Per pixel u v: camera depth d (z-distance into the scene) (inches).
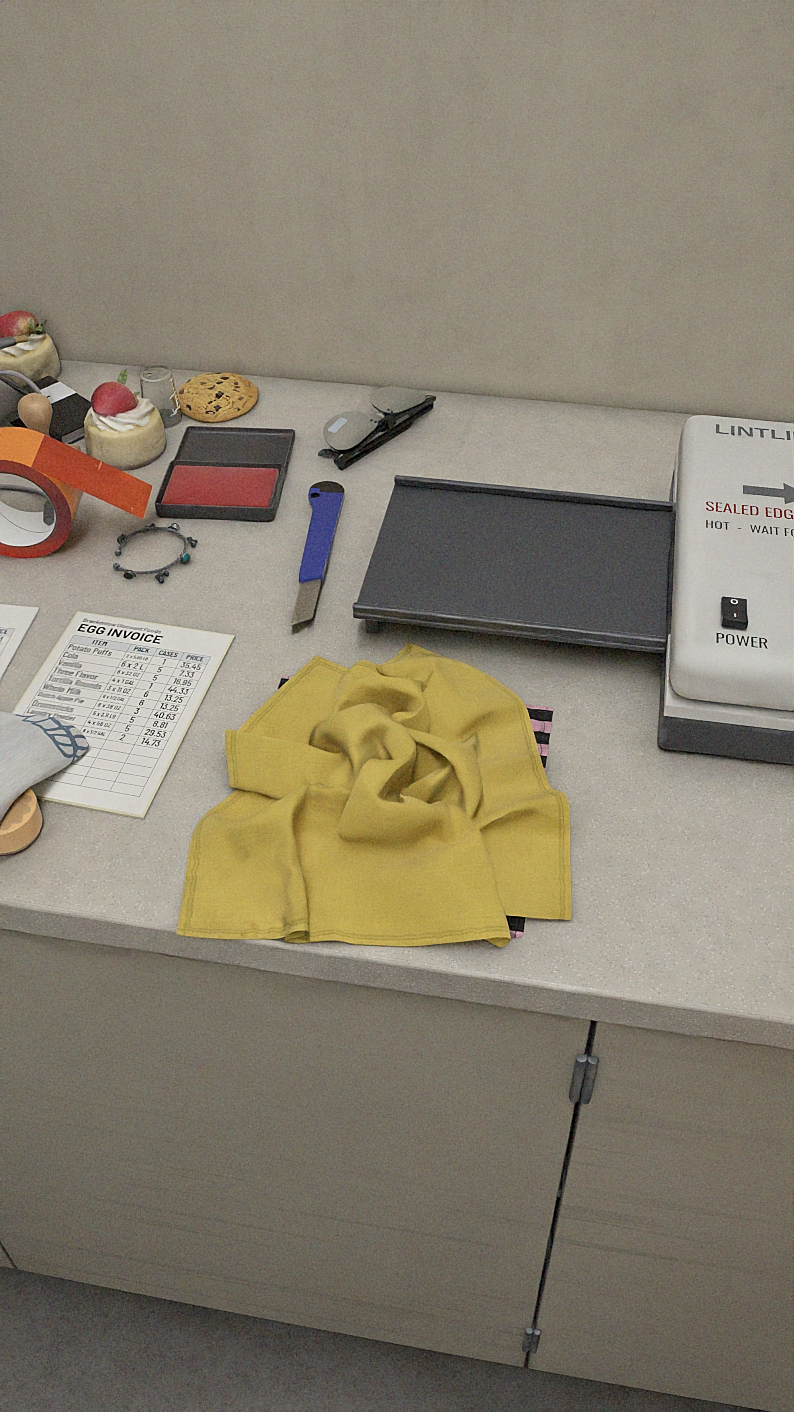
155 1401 55.61
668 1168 37.51
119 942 32.61
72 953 34.87
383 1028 34.64
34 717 35.96
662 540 40.60
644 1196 39.14
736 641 33.62
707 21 39.23
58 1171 46.59
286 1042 36.22
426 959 30.98
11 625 40.10
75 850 33.55
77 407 48.78
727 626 33.89
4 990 37.17
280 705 37.35
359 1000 33.82
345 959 31.19
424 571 39.53
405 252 46.65
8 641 39.54
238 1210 46.01
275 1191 44.11
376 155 44.25
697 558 36.27
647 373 48.36
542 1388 55.90
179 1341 57.48
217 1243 48.85
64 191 47.34
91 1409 55.37
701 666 33.39
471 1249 44.64
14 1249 54.04
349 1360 56.85
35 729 35.10
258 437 47.87
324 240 46.89
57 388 49.83
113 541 43.41
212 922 31.73
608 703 37.43
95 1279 54.87
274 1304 52.80
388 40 41.40
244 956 31.96
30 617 40.38
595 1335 48.60
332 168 44.87
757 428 41.19
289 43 42.04
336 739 34.05
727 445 40.50
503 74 41.52
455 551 40.26
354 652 39.16
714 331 46.62
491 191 44.42
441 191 44.75
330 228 46.51
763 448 40.37
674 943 31.25
